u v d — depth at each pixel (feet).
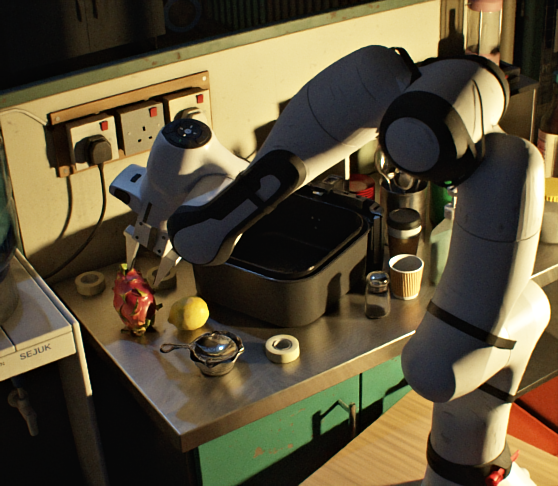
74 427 5.708
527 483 4.630
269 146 4.133
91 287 5.935
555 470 5.050
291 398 5.180
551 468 5.066
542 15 12.467
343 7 6.495
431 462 4.626
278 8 17.171
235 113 6.369
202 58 6.052
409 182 5.988
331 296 5.681
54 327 4.949
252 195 4.188
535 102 7.066
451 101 3.620
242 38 6.124
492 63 3.944
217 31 18.770
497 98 3.848
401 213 5.986
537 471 5.054
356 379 5.570
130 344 5.514
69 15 16.511
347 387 5.556
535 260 6.105
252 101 6.404
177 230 4.434
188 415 4.970
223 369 5.192
